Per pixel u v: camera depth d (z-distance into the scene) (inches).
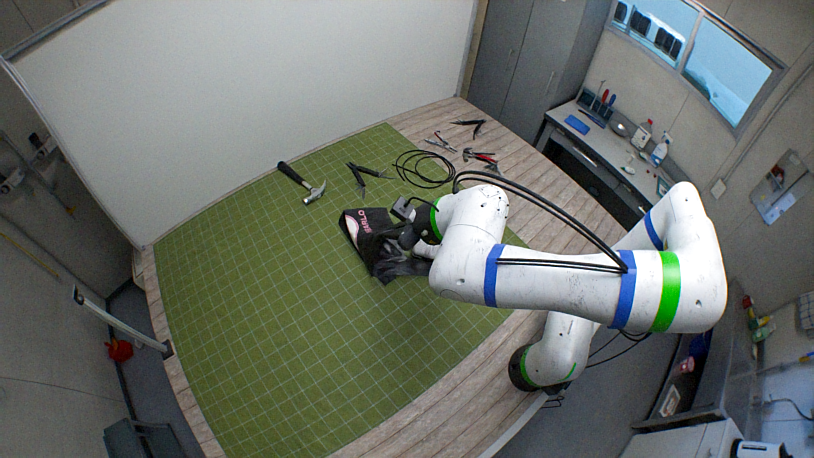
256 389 24.93
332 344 29.37
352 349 29.28
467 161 48.08
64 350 19.03
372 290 33.66
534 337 31.22
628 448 36.40
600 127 55.79
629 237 18.23
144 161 25.57
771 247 21.67
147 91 20.15
